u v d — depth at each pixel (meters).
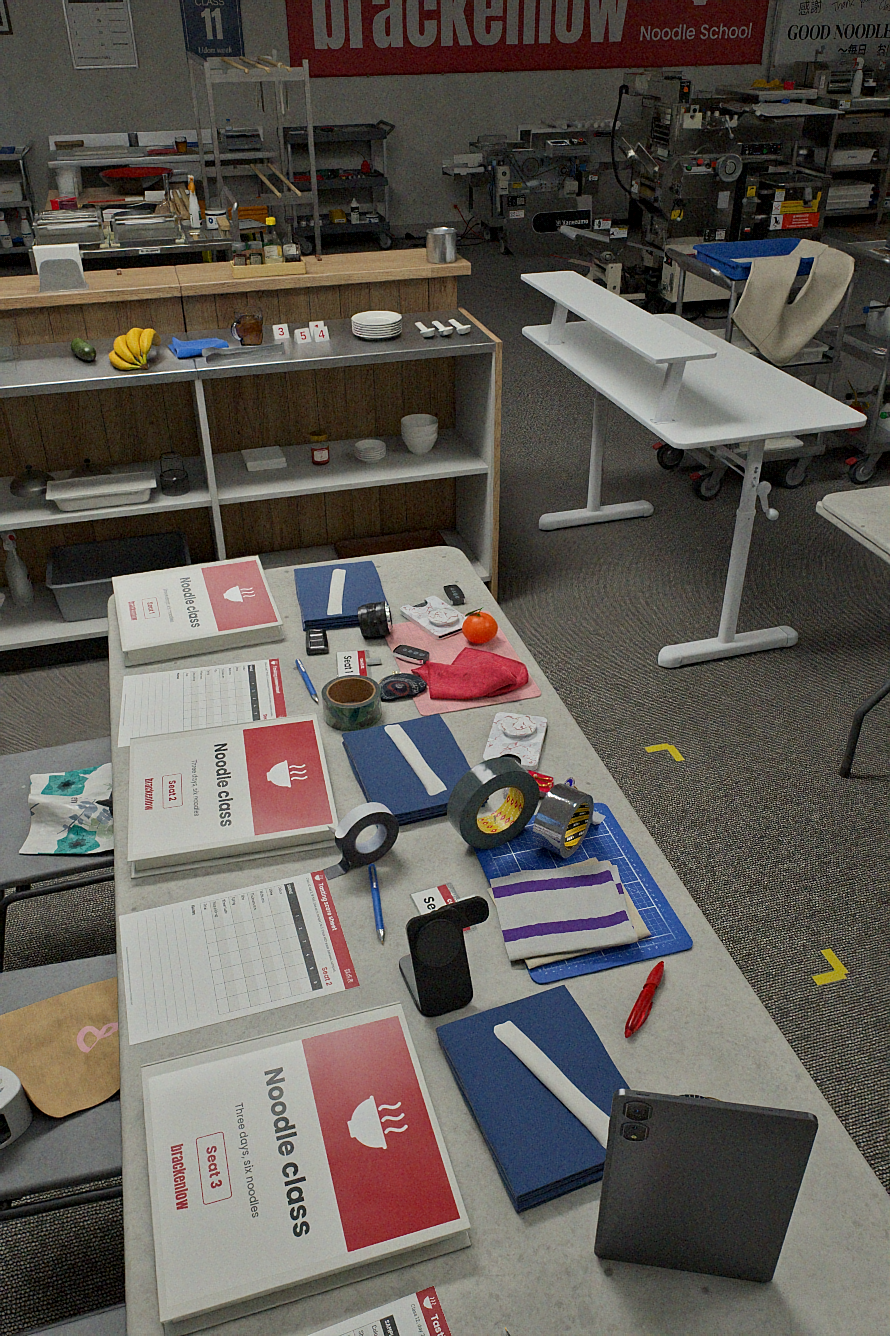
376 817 1.453
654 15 8.548
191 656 1.957
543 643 3.394
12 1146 1.446
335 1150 1.079
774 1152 0.895
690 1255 0.997
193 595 2.065
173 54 7.801
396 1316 0.981
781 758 2.879
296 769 1.604
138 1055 1.225
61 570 3.452
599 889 1.426
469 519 3.652
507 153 7.963
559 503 4.309
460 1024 1.228
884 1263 1.018
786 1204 0.931
